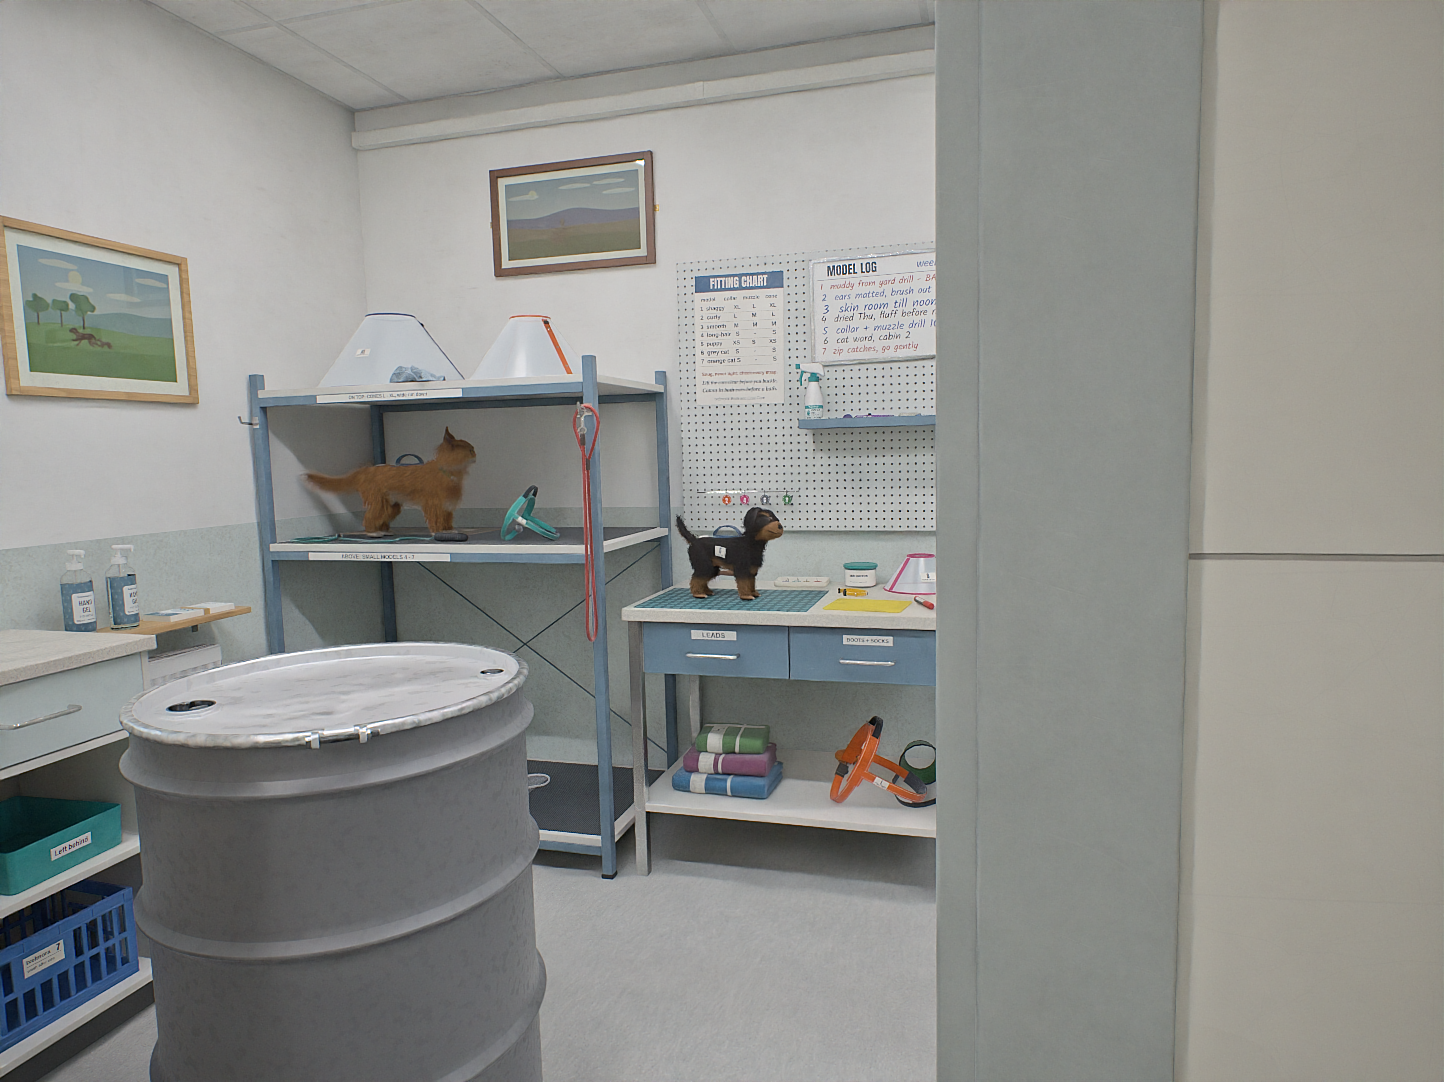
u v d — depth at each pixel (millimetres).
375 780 1291
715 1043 1919
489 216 3224
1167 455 311
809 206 2910
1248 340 306
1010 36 310
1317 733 313
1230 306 307
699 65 2960
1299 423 305
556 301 3187
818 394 2853
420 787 1344
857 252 2860
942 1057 359
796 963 2209
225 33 2693
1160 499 313
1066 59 306
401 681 1640
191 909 1303
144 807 1343
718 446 3054
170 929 1324
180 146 2617
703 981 2144
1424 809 307
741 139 2948
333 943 1291
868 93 2823
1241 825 323
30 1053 1803
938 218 326
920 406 2857
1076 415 317
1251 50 297
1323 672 311
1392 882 312
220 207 2754
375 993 1329
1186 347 305
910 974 2151
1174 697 318
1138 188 304
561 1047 1919
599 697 2615
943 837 349
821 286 2896
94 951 1971
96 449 2376
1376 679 306
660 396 3069
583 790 3043
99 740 1939
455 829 1392
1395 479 299
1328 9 290
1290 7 293
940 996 356
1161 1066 333
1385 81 288
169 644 2590
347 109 3293
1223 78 300
